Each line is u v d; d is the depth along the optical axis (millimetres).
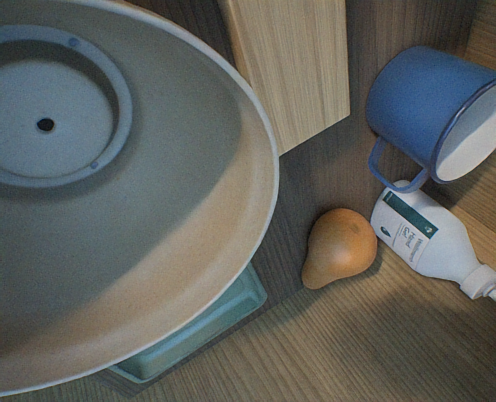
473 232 430
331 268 352
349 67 283
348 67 283
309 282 413
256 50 213
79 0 83
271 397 398
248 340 443
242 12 195
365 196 409
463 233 367
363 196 407
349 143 339
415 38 299
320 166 339
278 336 439
